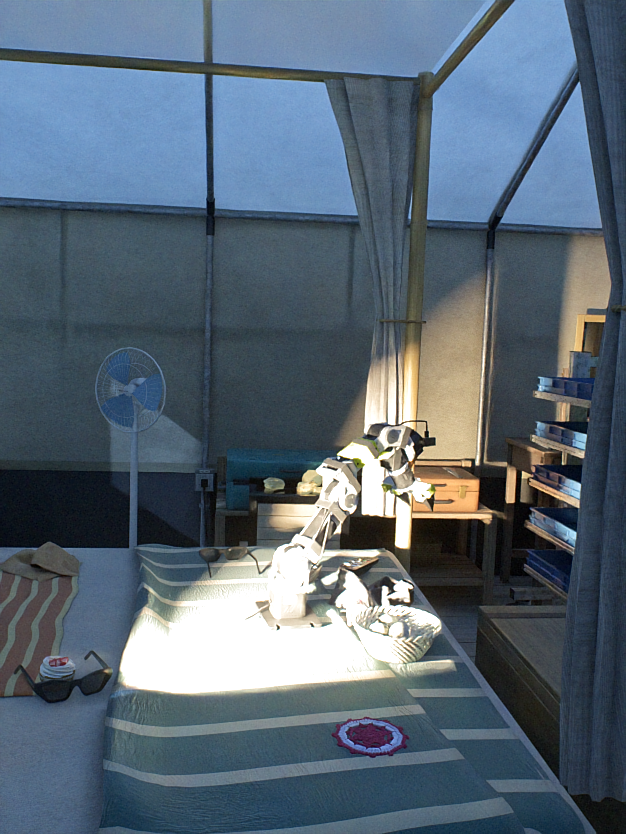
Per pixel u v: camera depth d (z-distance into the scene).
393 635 1.646
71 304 3.807
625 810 1.495
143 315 3.851
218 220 3.845
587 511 1.005
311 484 3.083
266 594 2.074
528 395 4.085
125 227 3.796
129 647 1.646
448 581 3.588
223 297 3.878
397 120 2.461
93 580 2.152
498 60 2.969
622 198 0.959
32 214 3.749
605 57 0.936
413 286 2.531
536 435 3.306
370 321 3.963
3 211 3.730
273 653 1.698
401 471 2.048
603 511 1.006
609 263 0.982
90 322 3.827
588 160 3.531
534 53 2.949
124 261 3.812
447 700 1.511
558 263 4.037
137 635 1.691
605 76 0.938
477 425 4.040
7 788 1.181
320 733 1.367
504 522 4.059
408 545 2.621
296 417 3.970
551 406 4.107
